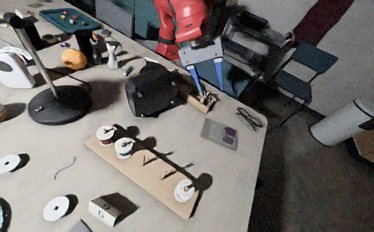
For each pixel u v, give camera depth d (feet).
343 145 6.258
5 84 1.581
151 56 2.739
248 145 1.932
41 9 2.860
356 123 4.966
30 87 1.670
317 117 7.024
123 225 1.124
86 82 1.926
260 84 7.517
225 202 1.410
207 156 1.681
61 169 1.254
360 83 5.580
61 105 1.553
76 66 1.970
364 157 5.559
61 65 2.037
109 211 1.066
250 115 2.169
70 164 1.299
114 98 1.892
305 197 4.257
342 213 4.217
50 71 1.921
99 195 1.207
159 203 1.273
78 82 1.917
